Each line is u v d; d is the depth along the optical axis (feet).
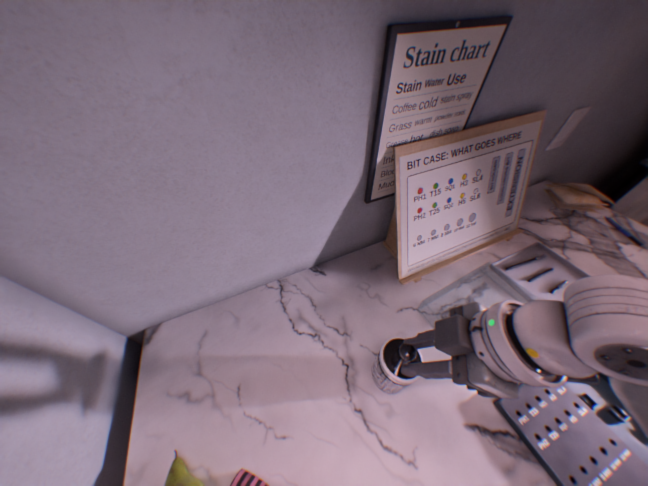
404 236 1.655
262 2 0.763
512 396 0.641
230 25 0.769
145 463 1.154
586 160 2.914
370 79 1.085
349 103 1.123
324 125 1.148
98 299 1.305
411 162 1.437
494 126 1.586
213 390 1.366
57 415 1.044
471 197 1.768
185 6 0.701
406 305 1.711
